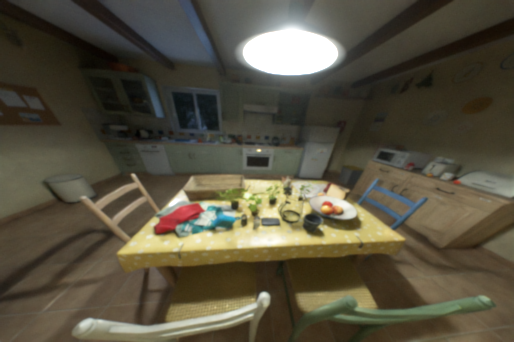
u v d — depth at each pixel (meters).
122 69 2.043
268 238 0.656
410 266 1.225
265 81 2.548
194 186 1.074
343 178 3.041
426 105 1.895
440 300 0.985
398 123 2.243
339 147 3.455
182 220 0.700
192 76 2.405
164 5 1.142
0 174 1.385
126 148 2.450
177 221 0.678
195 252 0.578
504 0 0.930
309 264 0.806
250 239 0.644
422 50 1.532
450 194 1.359
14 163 1.467
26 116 1.530
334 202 0.928
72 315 0.800
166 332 0.309
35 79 1.596
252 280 0.700
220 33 1.455
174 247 0.580
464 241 1.376
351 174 2.824
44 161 1.683
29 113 1.551
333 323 0.834
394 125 2.304
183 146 2.528
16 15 1.240
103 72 2.038
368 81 2.325
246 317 0.420
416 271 1.184
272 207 0.909
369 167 2.269
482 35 1.192
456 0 0.950
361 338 0.686
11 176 1.450
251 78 2.502
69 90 1.900
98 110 2.265
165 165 2.686
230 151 2.670
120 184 2.390
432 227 1.485
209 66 2.330
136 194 2.106
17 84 1.462
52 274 0.997
